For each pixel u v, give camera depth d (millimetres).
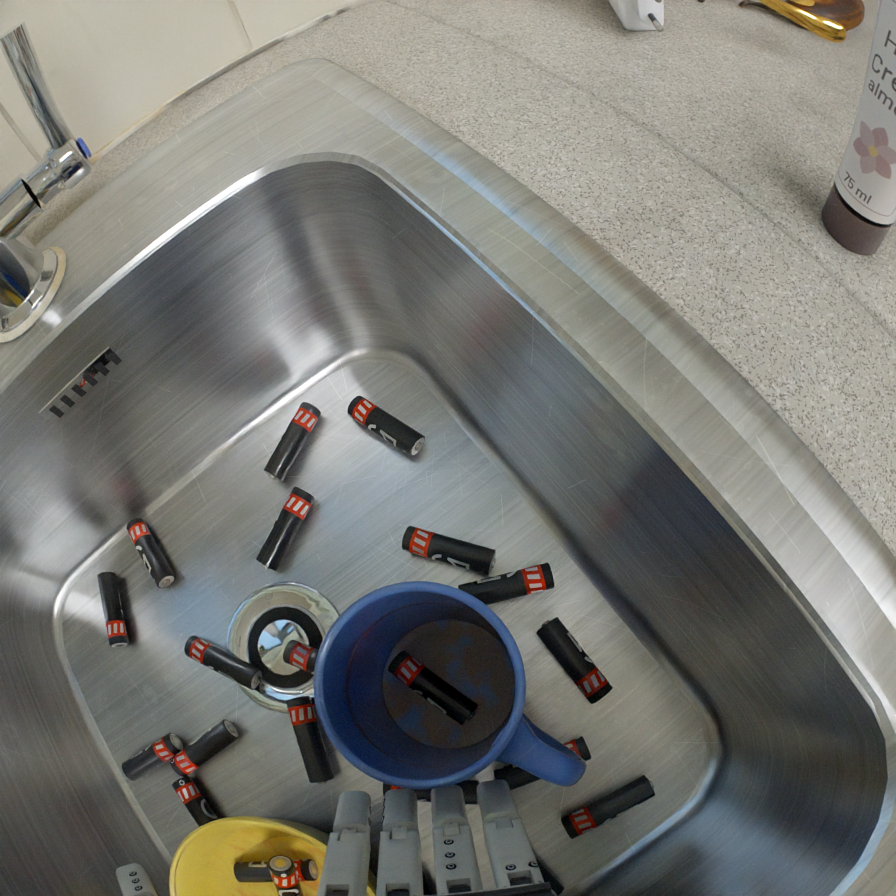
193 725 303
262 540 341
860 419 168
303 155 245
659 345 185
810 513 158
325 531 338
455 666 296
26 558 308
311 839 229
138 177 264
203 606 330
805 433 170
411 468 346
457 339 281
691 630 238
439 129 236
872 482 160
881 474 160
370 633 257
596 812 250
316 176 255
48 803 220
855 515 154
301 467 355
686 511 185
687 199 210
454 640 301
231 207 251
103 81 248
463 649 299
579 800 266
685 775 262
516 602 310
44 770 238
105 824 249
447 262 233
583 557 311
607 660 292
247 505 351
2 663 265
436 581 320
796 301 188
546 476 290
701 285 195
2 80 196
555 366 208
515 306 206
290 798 282
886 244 193
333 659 227
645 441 183
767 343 183
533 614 307
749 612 182
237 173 247
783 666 177
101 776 280
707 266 197
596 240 207
